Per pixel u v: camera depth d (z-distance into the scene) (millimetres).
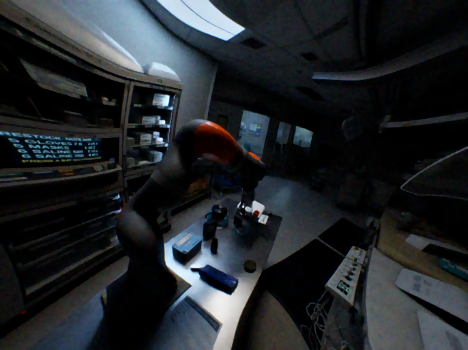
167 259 734
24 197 733
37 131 696
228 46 2075
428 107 1969
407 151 4056
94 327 429
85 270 1045
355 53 1304
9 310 880
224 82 4033
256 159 777
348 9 980
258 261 879
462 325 788
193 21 1429
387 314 684
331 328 1083
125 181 1251
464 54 1145
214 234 1049
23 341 911
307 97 4409
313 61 1905
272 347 919
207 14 1304
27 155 766
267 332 973
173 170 458
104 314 447
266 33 1489
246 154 713
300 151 7098
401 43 1293
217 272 687
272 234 1181
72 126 765
